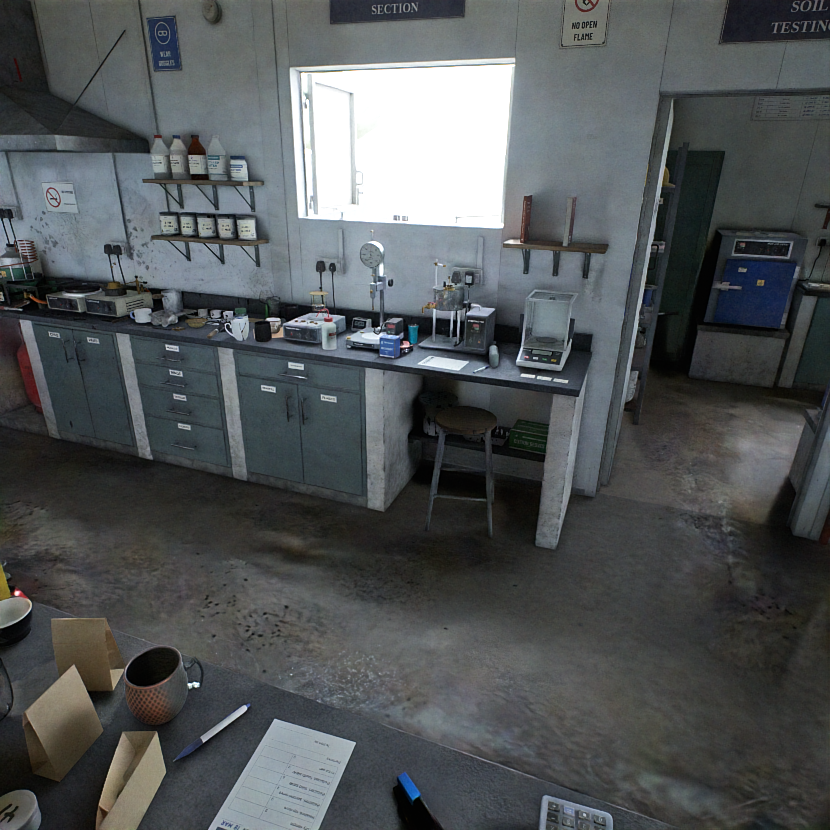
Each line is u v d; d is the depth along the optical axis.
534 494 3.351
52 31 3.474
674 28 2.429
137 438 3.631
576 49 2.577
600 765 1.828
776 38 2.322
